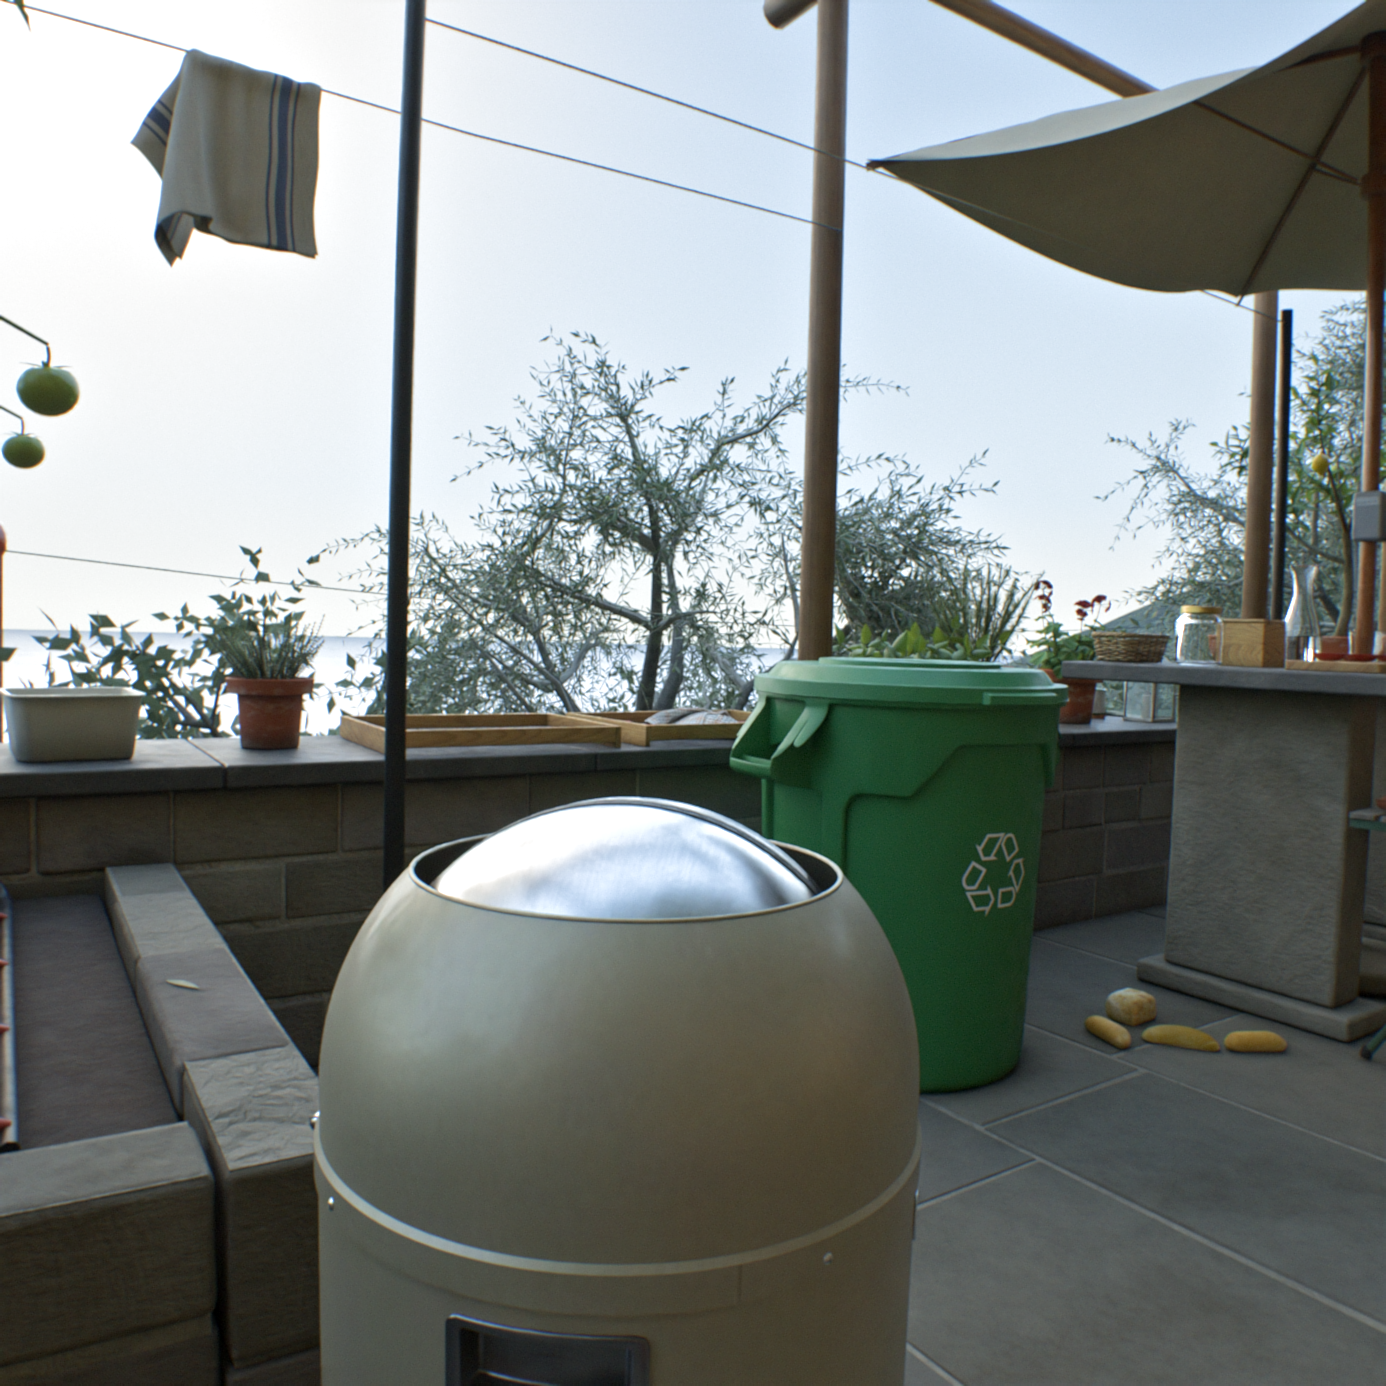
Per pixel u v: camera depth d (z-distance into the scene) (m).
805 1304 0.497
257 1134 0.800
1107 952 2.749
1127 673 2.351
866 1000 0.544
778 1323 0.489
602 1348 0.465
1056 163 2.754
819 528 2.682
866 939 0.576
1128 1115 1.778
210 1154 0.795
